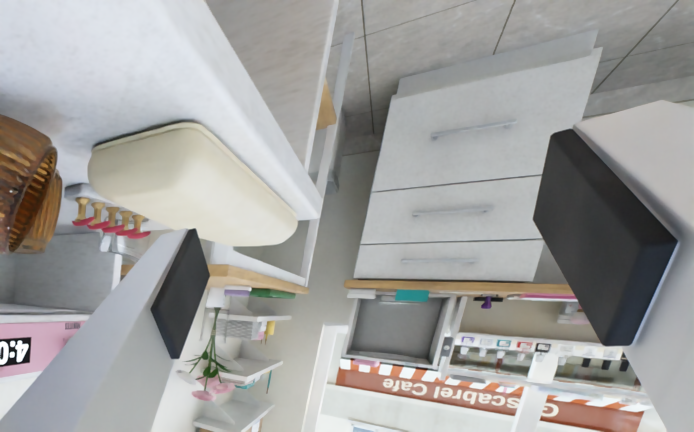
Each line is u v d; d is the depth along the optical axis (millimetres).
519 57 1161
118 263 615
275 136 258
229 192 263
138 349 69
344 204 1882
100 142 253
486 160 1185
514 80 1134
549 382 1446
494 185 1178
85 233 643
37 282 732
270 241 398
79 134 242
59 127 234
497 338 1490
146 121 219
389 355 1735
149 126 225
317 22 404
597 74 1258
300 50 416
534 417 1570
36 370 485
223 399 2076
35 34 150
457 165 1227
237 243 405
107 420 61
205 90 182
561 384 1417
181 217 286
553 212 55
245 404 2098
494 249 1189
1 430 62
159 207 266
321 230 1955
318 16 403
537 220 60
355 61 1268
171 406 1542
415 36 1137
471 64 1228
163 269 80
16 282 775
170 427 1574
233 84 191
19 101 205
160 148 218
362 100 1501
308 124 417
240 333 1601
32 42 155
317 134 1611
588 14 1017
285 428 2149
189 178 225
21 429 60
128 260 1106
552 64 1085
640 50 1137
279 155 273
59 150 272
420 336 1700
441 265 1272
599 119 51
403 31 1119
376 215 1374
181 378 1440
